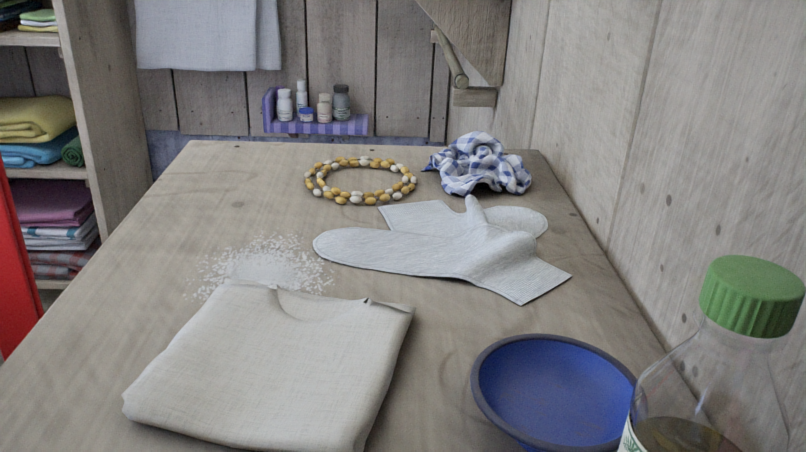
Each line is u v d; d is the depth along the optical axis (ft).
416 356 1.439
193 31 5.837
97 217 5.675
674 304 1.504
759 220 1.172
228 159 2.502
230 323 1.456
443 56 6.332
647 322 1.600
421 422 1.253
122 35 5.956
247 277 1.713
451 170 2.305
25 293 3.295
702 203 1.384
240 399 1.245
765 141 1.159
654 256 1.620
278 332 1.453
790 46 1.091
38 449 1.153
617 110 1.894
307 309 1.556
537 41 2.871
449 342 1.490
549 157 2.648
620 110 1.870
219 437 1.152
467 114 5.164
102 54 5.538
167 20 5.838
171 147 6.765
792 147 1.081
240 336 1.423
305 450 1.120
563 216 2.138
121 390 1.302
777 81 1.126
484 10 3.455
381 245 1.889
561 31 2.508
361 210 2.123
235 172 2.384
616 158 1.894
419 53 6.304
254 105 6.532
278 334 1.446
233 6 5.768
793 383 1.063
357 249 1.865
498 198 2.253
